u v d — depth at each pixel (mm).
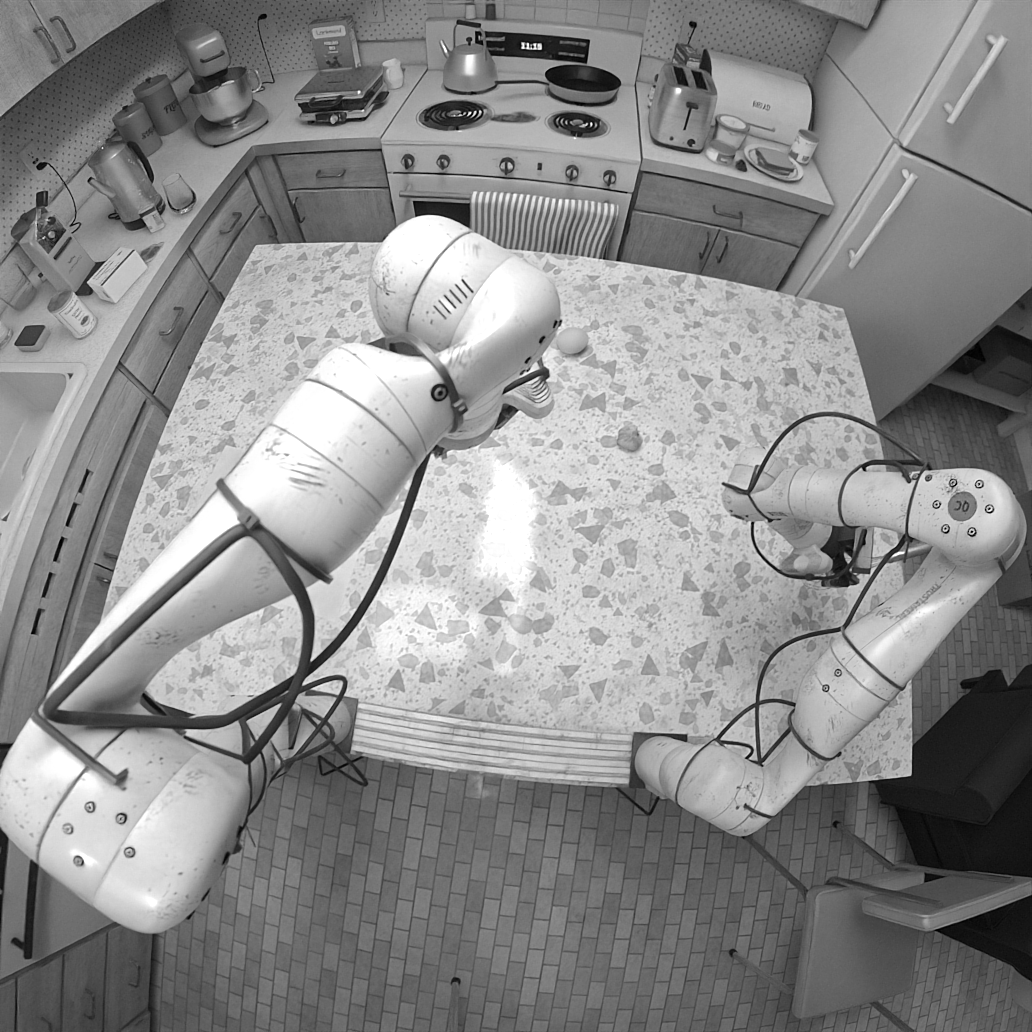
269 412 1073
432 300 224
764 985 1122
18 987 543
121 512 1041
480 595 929
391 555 280
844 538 662
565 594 933
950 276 1119
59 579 847
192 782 168
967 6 519
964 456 1897
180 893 135
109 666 158
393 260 221
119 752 155
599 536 977
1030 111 610
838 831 1322
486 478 1019
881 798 1232
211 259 1224
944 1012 983
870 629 418
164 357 1126
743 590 938
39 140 913
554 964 1184
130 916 126
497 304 219
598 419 1076
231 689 845
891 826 1312
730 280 1544
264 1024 1043
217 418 1067
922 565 423
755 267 1465
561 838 1348
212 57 962
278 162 1309
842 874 1260
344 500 194
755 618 917
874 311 1348
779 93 1159
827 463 1052
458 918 1242
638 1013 1107
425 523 980
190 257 1143
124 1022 821
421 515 987
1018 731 908
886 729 824
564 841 1344
